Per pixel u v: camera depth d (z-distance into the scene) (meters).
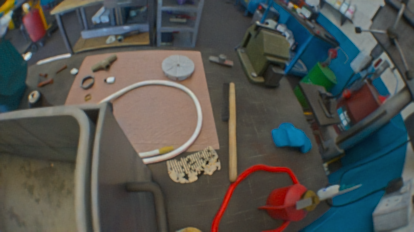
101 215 0.057
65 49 1.543
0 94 0.132
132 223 0.105
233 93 0.427
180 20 1.466
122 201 0.095
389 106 0.279
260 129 0.424
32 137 0.081
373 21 0.253
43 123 0.070
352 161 1.404
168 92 0.418
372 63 0.344
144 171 0.211
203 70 0.493
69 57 0.408
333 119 0.614
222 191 0.317
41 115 0.063
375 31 0.237
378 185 0.289
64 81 0.354
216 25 2.546
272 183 0.348
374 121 0.348
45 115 0.064
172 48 0.525
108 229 0.060
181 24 1.442
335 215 0.311
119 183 0.097
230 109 0.399
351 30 1.212
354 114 0.997
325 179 0.384
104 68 0.393
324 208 0.331
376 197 0.229
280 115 0.471
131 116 0.357
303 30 2.098
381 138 0.989
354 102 0.996
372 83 0.996
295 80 2.207
